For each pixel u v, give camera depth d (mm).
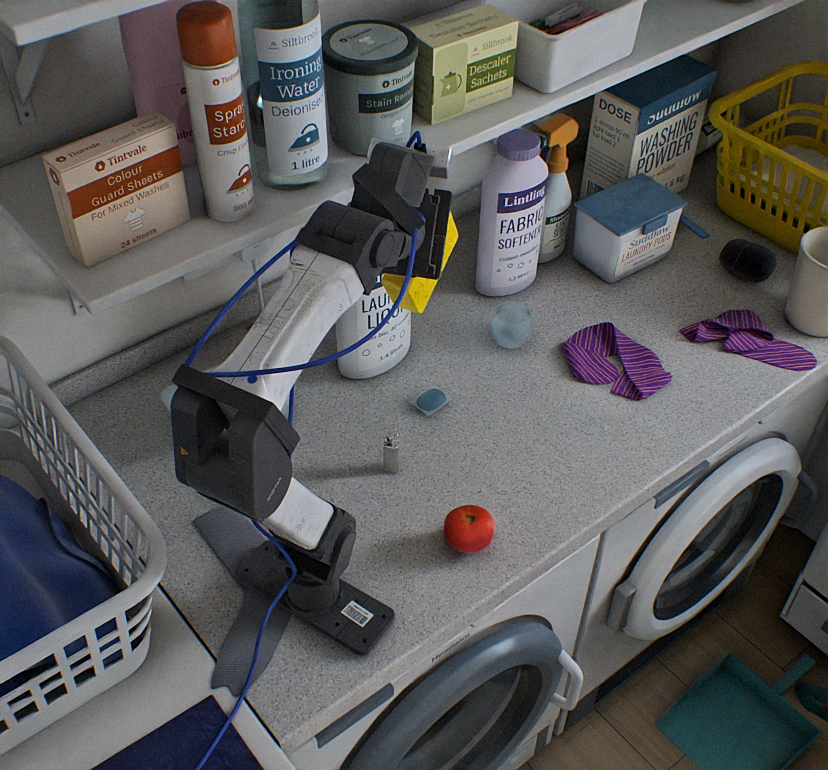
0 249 1317
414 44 1205
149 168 1094
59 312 1431
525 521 1373
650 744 2101
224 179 1129
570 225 1835
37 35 874
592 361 1583
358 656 1232
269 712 1181
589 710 2128
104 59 1257
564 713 2034
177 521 1373
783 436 1894
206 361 1589
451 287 1714
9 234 1313
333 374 1569
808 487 1918
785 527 2487
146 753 1143
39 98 1233
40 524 1301
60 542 1278
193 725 1166
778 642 2266
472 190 1832
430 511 1385
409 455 1455
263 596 1282
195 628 1259
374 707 1345
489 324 1649
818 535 2437
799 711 2152
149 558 1142
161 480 1422
